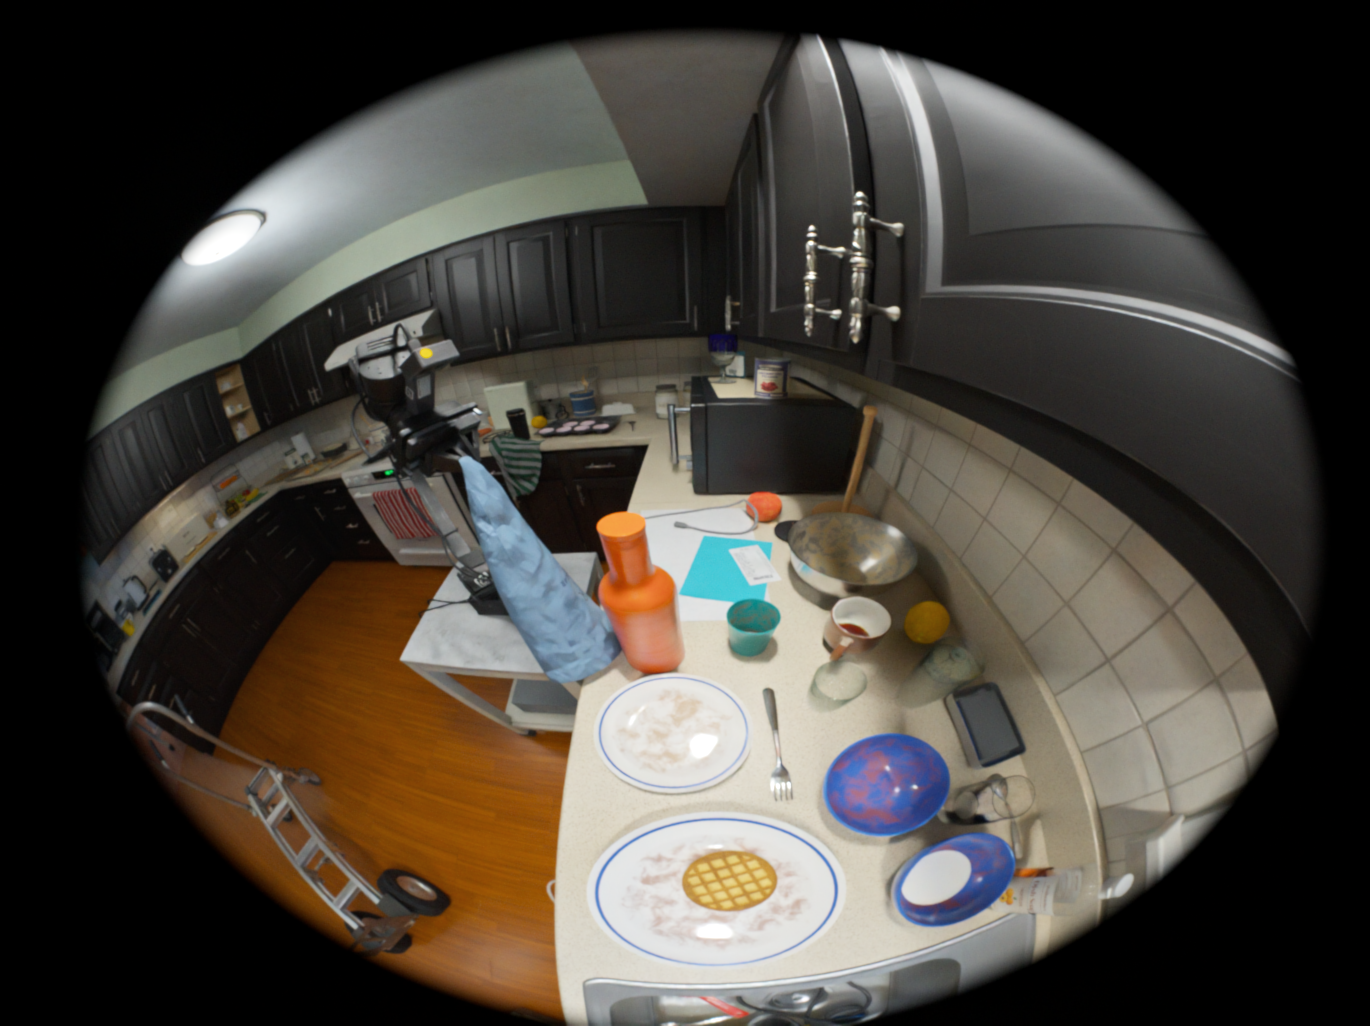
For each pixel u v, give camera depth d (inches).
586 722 16.23
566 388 69.78
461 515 63.07
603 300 47.15
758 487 36.23
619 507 65.07
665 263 42.77
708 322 51.47
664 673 19.23
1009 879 4.02
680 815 11.08
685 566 27.49
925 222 4.18
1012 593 16.32
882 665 18.93
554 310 47.68
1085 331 2.33
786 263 14.75
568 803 11.92
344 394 51.61
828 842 9.91
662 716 16.57
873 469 34.96
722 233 39.14
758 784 13.16
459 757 37.54
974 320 4.48
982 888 4.52
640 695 17.35
